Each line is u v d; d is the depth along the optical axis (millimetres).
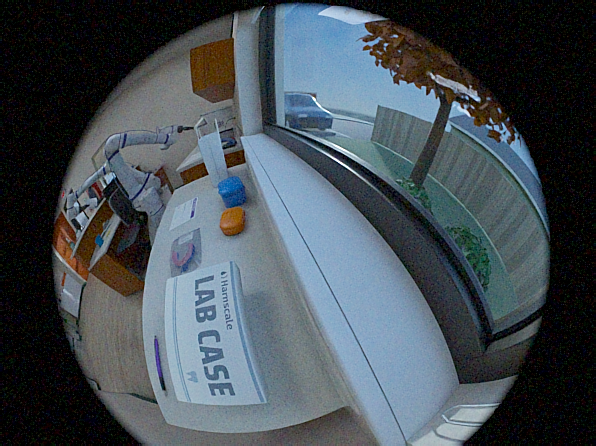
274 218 173
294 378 173
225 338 143
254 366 129
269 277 272
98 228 513
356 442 131
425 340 90
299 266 136
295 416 131
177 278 182
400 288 123
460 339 65
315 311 114
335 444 149
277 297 250
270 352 196
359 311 112
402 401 60
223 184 360
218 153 370
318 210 182
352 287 125
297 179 228
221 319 156
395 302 115
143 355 614
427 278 108
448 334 82
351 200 191
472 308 62
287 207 184
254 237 326
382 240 156
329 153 206
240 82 276
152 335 174
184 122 1238
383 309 112
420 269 115
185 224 358
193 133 1502
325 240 154
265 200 197
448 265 88
